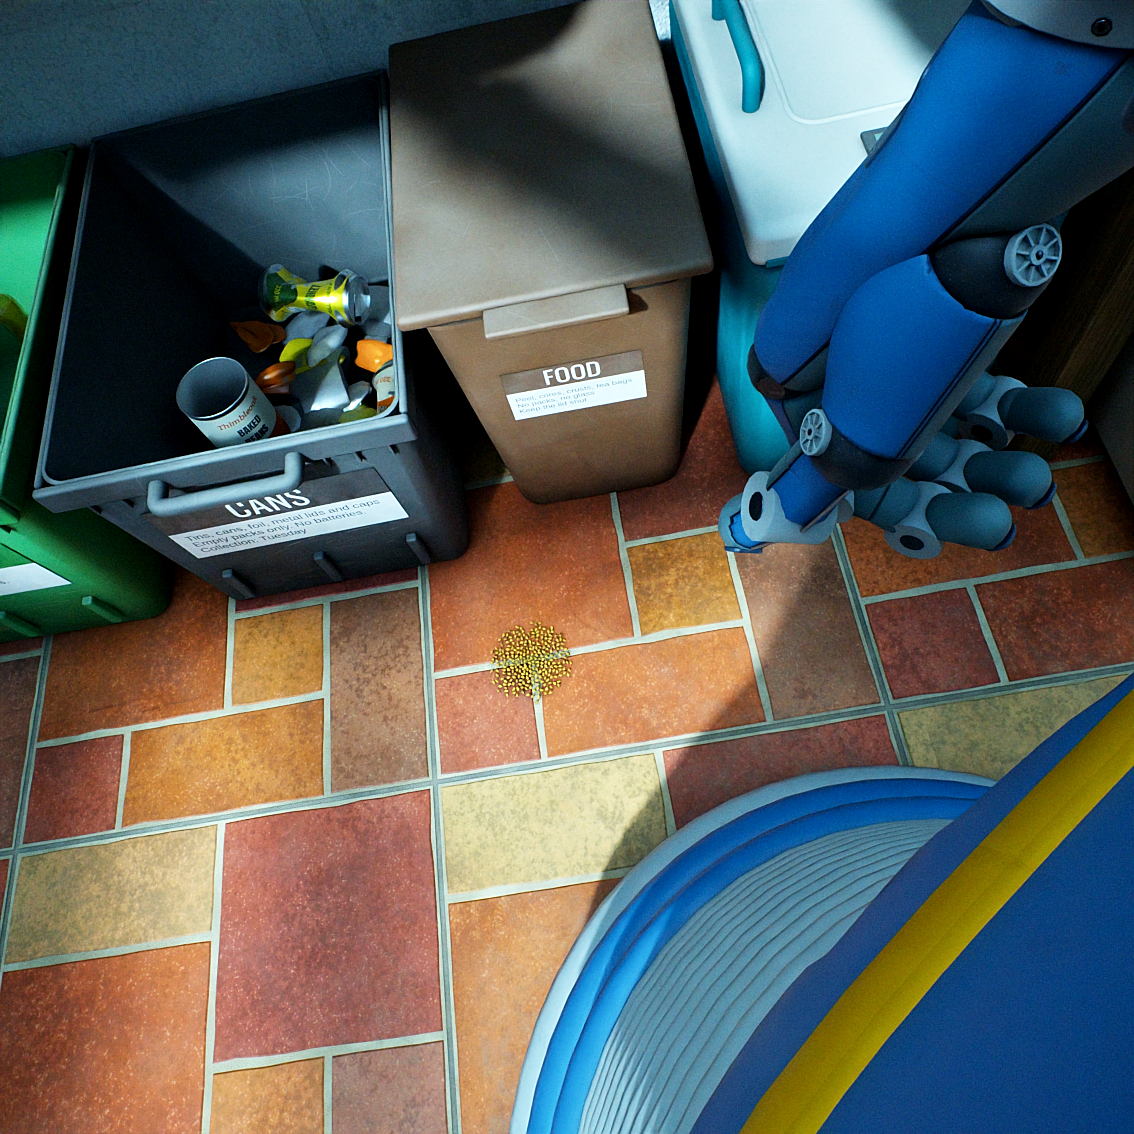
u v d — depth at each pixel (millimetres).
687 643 890
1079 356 754
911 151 236
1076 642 833
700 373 1031
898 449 290
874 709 836
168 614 997
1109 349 750
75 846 895
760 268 674
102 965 838
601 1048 532
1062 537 880
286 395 1031
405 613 953
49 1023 822
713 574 919
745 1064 179
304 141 948
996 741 805
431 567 973
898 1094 119
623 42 759
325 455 726
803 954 335
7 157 930
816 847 532
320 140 950
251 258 1071
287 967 812
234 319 1132
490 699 896
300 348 1040
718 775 829
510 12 902
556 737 868
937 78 229
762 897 465
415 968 795
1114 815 135
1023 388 380
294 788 886
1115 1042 91
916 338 260
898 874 203
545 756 863
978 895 142
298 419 973
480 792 856
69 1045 811
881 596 882
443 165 725
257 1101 767
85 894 870
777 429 866
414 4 883
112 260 900
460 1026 769
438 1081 753
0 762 948
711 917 506
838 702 842
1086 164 213
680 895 569
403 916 816
